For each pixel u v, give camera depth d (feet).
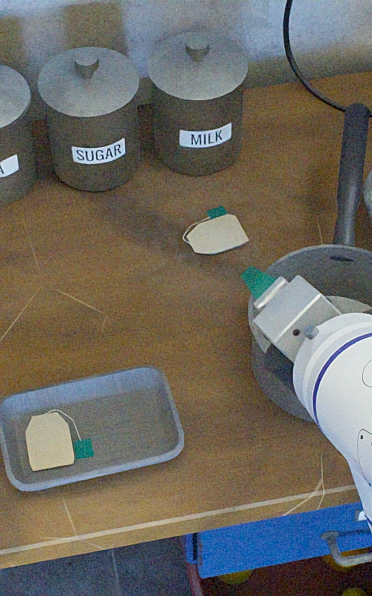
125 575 6.584
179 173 4.662
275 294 3.448
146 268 4.395
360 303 4.270
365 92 4.907
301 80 4.883
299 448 3.956
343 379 2.967
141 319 4.264
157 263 4.408
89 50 4.296
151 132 4.790
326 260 4.140
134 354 4.178
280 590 6.510
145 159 4.707
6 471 3.830
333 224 4.506
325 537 4.307
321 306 3.287
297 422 4.013
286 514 3.930
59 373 4.136
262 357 3.912
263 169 4.669
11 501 3.856
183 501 3.850
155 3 4.756
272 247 4.445
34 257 4.431
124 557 6.645
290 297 3.369
